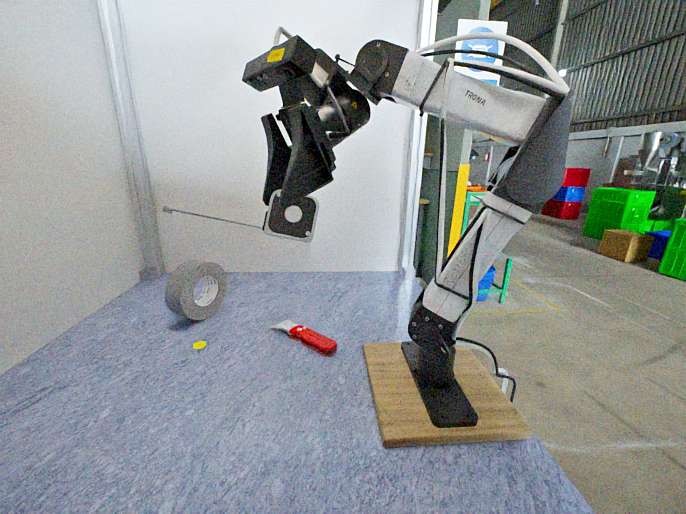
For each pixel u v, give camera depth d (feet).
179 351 1.983
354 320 2.425
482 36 1.346
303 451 1.323
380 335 2.225
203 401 1.580
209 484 1.177
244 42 2.732
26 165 1.877
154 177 3.021
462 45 5.581
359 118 1.396
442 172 1.313
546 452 1.341
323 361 1.921
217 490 1.156
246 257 3.347
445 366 1.563
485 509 1.113
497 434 1.374
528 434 1.390
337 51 2.811
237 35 2.711
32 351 1.917
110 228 2.638
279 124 2.963
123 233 2.813
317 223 3.292
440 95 1.238
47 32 2.013
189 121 2.893
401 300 2.795
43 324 1.995
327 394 1.651
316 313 2.521
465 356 1.910
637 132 19.396
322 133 1.232
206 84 2.810
